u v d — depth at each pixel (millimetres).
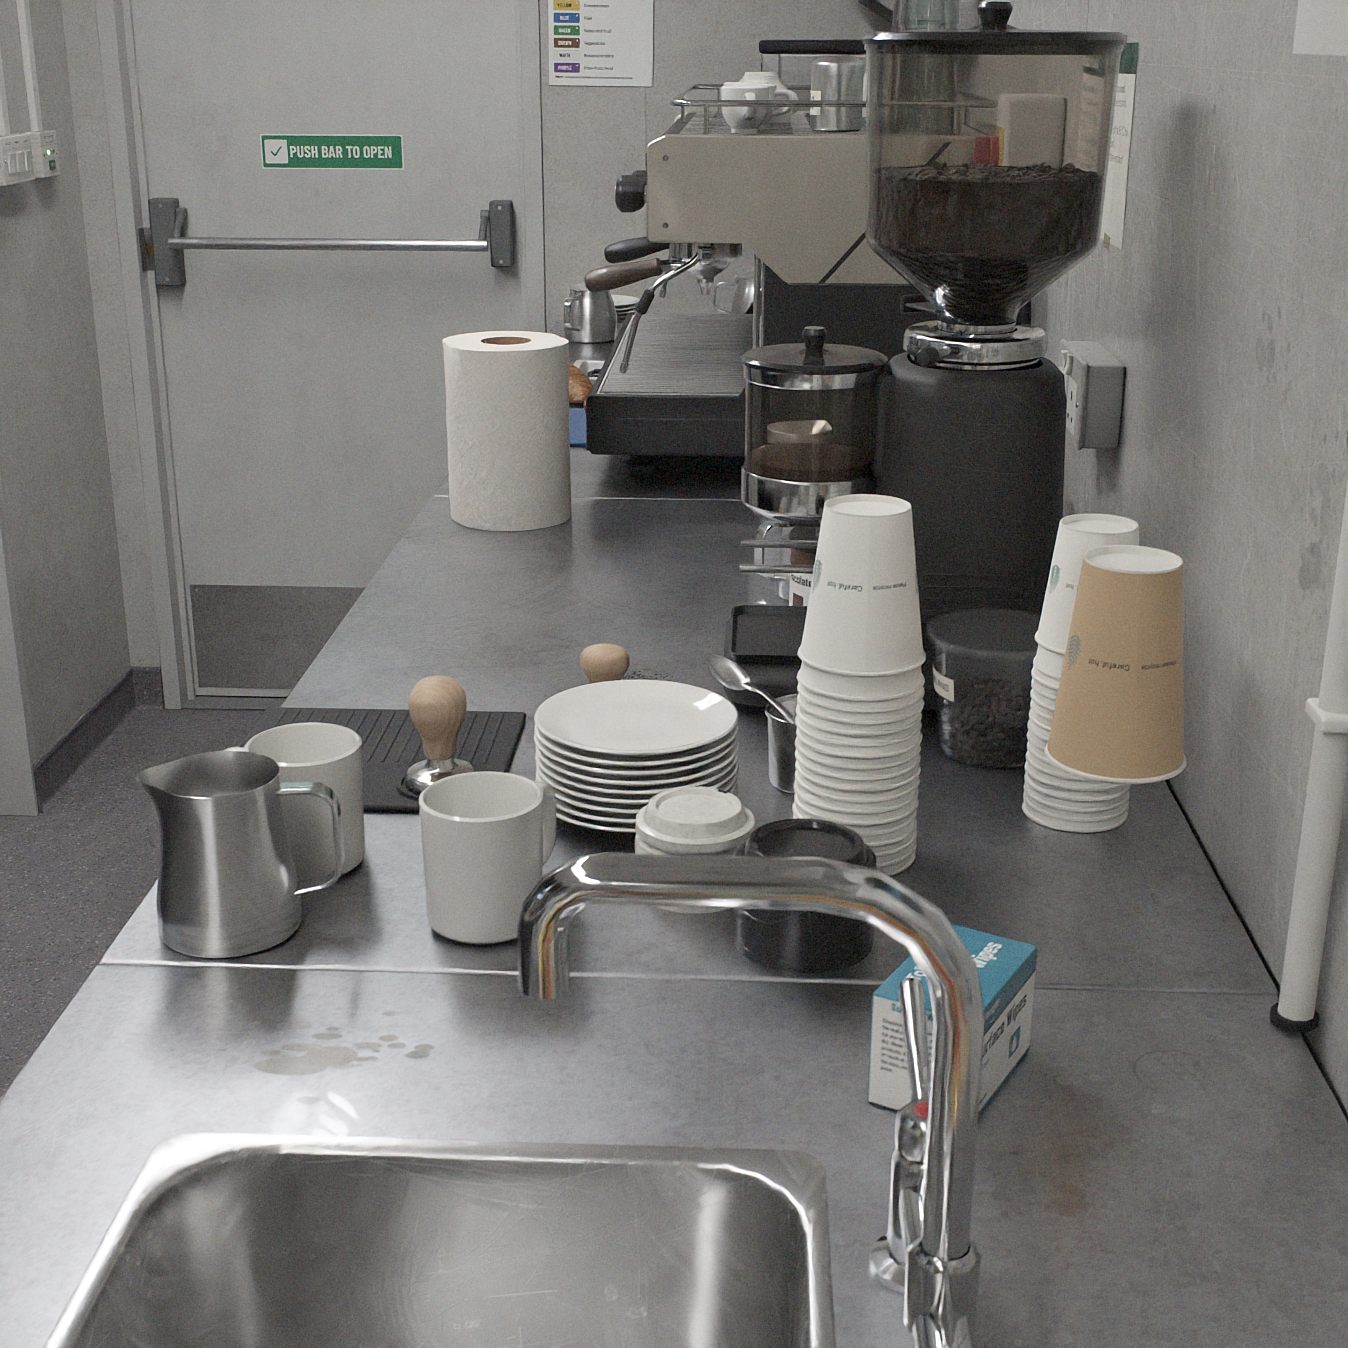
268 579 4095
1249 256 1297
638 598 1922
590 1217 974
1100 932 1212
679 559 2064
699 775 1328
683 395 2363
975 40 1391
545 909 717
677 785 1347
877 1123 999
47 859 3389
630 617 1860
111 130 3709
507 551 2094
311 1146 975
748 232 2281
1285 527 1197
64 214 3674
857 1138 986
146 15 3695
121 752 3892
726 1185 962
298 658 4155
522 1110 1010
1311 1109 1013
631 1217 973
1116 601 1109
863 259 2286
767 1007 1118
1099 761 1135
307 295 3873
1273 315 1234
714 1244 972
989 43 1390
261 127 3759
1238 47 1338
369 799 1403
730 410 2359
